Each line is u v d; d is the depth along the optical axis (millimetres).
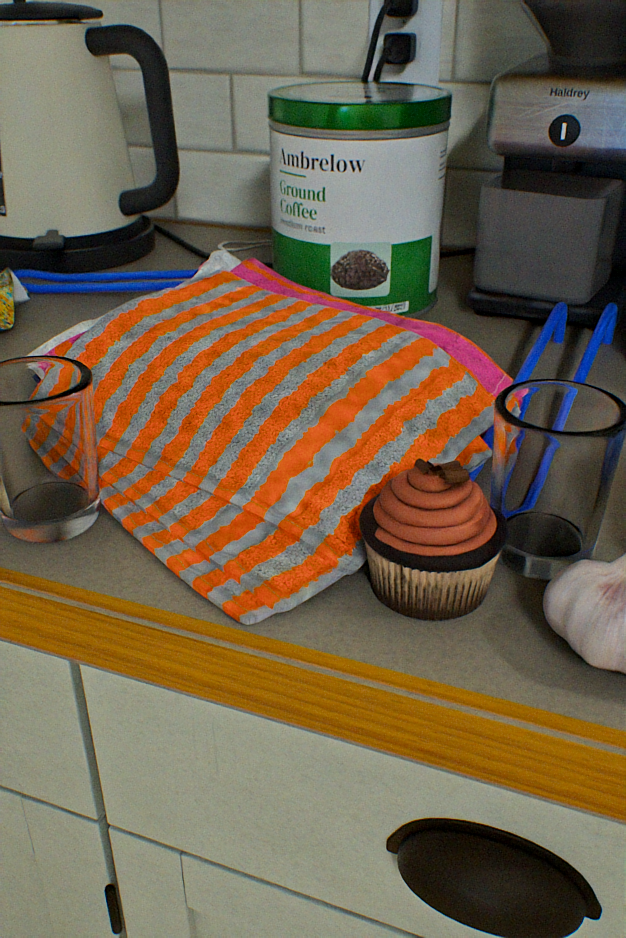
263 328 517
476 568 368
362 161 640
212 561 409
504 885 396
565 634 352
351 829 447
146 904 558
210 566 411
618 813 336
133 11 902
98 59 788
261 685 376
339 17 831
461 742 349
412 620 386
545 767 338
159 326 521
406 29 809
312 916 496
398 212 665
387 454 447
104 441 487
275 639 375
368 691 354
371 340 502
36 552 432
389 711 355
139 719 469
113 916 571
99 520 457
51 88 764
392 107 624
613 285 718
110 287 739
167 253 881
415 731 355
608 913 406
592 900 403
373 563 390
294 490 427
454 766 356
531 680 353
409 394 475
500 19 782
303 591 392
